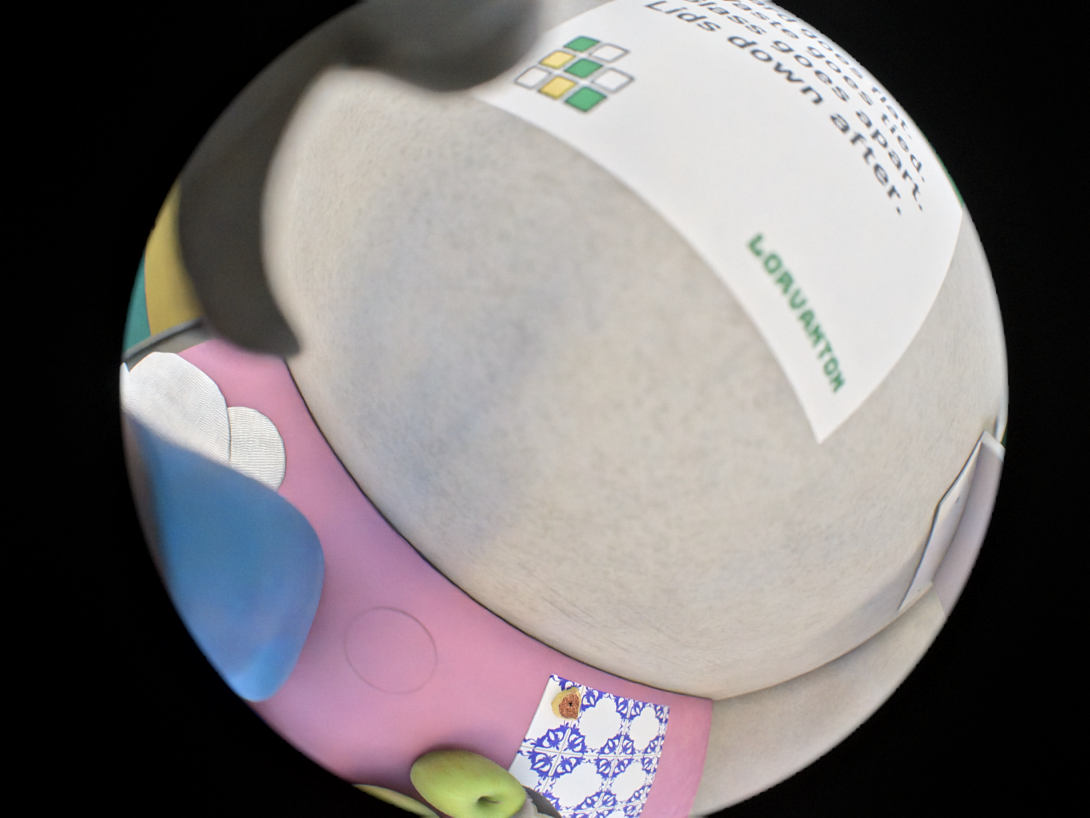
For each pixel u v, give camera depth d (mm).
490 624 177
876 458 62
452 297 96
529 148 68
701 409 83
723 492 91
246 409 113
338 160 85
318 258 114
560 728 114
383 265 100
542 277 84
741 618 115
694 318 75
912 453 50
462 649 143
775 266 60
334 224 102
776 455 79
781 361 69
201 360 76
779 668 143
